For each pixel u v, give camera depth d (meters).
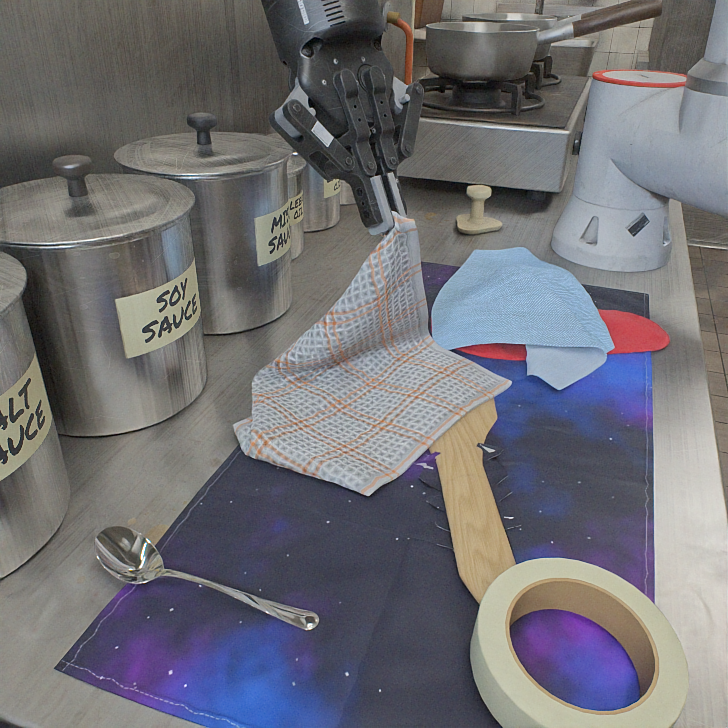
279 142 0.697
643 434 0.548
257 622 0.388
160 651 0.370
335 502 0.474
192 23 0.824
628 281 0.815
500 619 0.351
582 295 0.729
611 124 0.784
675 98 0.729
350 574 0.419
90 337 0.490
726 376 2.188
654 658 0.340
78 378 0.505
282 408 0.549
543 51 1.299
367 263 0.499
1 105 0.589
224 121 0.930
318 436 0.528
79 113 0.676
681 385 0.615
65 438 0.534
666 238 0.860
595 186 0.826
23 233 0.458
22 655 0.368
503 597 0.363
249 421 0.547
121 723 0.336
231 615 0.391
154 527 0.452
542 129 1.009
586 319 0.696
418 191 1.120
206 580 0.400
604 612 0.376
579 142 1.131
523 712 0.314
